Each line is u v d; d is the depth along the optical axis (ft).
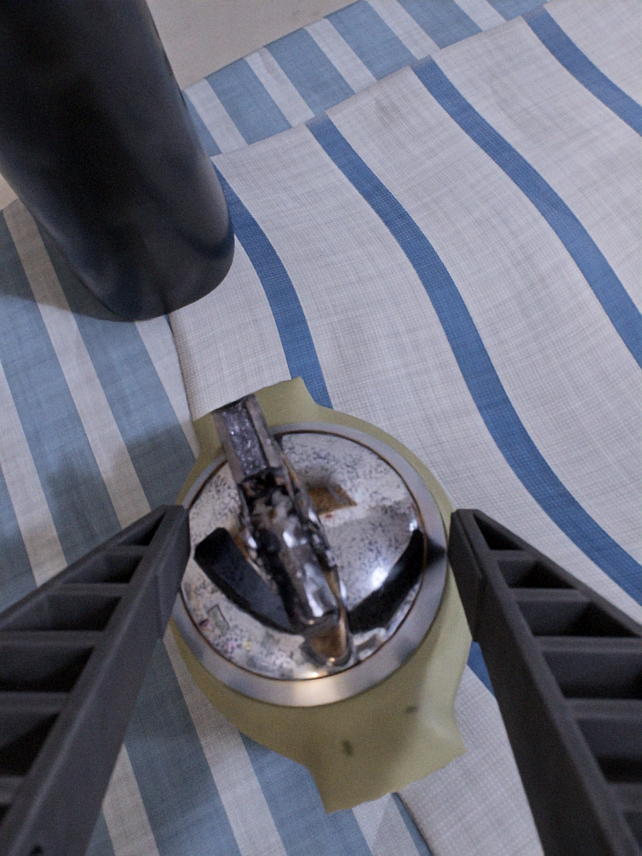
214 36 1.081
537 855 0.542
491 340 0.736
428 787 0.571
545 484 0.664
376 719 0.437
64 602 0.337
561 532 0.643
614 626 0.321
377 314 0.769
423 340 0.747
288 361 0.758
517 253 0.778
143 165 0.618
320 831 0.571
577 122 0.844
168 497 0.712
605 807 0.218
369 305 0.775
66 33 0.499
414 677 0.442
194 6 1.030
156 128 0.604
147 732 0.620
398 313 0.766
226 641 0.428
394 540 0.432
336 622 0.362
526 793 0.285
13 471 0.749
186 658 0.488
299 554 0.365
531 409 0.698
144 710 0.629
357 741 0.436
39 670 0.301
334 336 0.764
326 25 0.979
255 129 0.914
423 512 0.450
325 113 0.905
